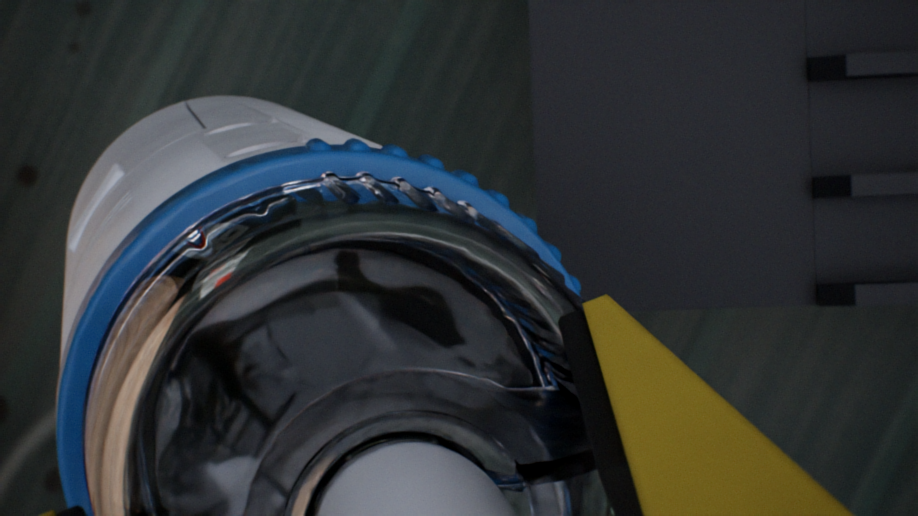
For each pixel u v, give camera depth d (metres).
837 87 0.324
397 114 0.412
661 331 0.407
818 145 0.324
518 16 0.410
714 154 0.326
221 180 0.177
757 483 0.103
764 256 0.325
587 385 0.139
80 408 0.177
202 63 0.416
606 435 0.129
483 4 0.410
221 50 0.416
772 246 0.325
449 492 0.136
